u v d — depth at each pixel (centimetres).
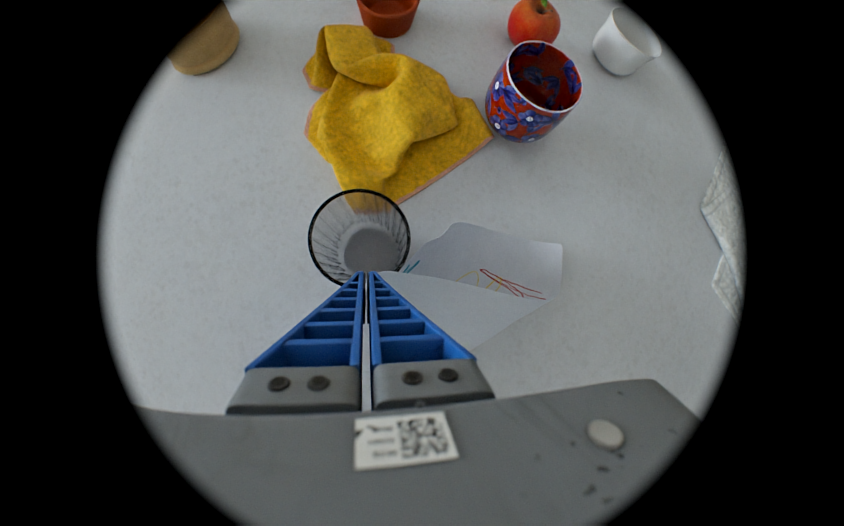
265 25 28.6
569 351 29.7
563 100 26.6
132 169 25.3
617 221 31.9
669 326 31.7
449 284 19.0
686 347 31.9
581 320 30.2
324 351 7.6
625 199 32.3
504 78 23.1
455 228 26.3
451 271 28.6
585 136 32.4
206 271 25.7
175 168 26.1
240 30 28.2
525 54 25.0
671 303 32.1
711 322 32.9
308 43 29.0
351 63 26.4
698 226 33.8
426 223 28.9
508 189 30.4
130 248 24.7
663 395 5.0
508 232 30.0
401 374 6.3
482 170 30.2
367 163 27.6
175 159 26.1
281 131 27.8
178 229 25.6
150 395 23.7
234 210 26.6
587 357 29.9
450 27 31.5
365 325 20.8
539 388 28.9
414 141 26.7
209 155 26.7
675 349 31.6
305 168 27.8
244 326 25.8
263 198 27.0
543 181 31.0
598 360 30.0
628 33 31.8
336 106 27.9
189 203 26.0
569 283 30.4
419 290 19.1
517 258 29.5
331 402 5.3
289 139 27.9
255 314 26.0
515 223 30.1
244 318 25.8
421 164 29.2
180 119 26.5
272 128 27.7
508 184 30.4
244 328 25.7
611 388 5.2
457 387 6.0
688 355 31.9
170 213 25.7
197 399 24.5
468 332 22.7
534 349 29.2
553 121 24.1
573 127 32.3
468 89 30.9
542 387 28.9
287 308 26.4
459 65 31.1
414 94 25.6
